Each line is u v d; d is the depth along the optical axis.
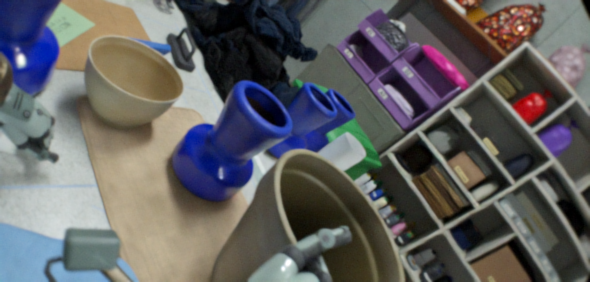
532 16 1.497
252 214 0.344
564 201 1.442
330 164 0.460
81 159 0.398
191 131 0.495
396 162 1.846
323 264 0.204
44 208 0.321
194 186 0.475
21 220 0.293
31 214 0.305
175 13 0.938
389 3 2.107
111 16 0.665
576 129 1.496
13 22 0.296
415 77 1.764
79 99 0.454
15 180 0.313
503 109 1.591
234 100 0.423
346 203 0.484
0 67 0.228
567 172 1.521
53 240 0.292
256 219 0.314
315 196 0.486
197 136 0.490
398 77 2.074
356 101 1.922
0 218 0.275
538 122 1.639
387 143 1.813
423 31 2.123
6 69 0.232
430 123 1.769
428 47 1.832
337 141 0.832
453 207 1.637
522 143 1.693
